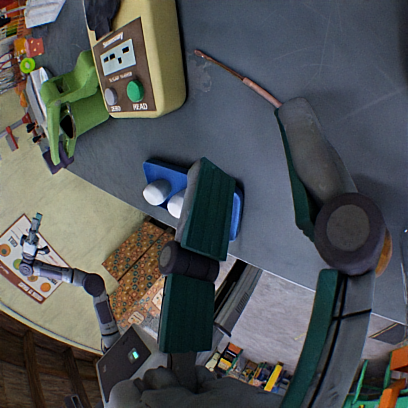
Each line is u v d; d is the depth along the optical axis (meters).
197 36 0.106
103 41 0.110
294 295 1.696
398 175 0.073
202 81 0.133
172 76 0.122
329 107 0.087
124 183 0.357
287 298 1.814
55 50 0.217
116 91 0.144
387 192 0.085
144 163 0.238
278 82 0.099
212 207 0.079
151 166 0.251
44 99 0.135
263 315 2.506
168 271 0.067
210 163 0.085
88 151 0.389
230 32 0.092
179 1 0.088
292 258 0.193
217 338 0.612
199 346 0.058
